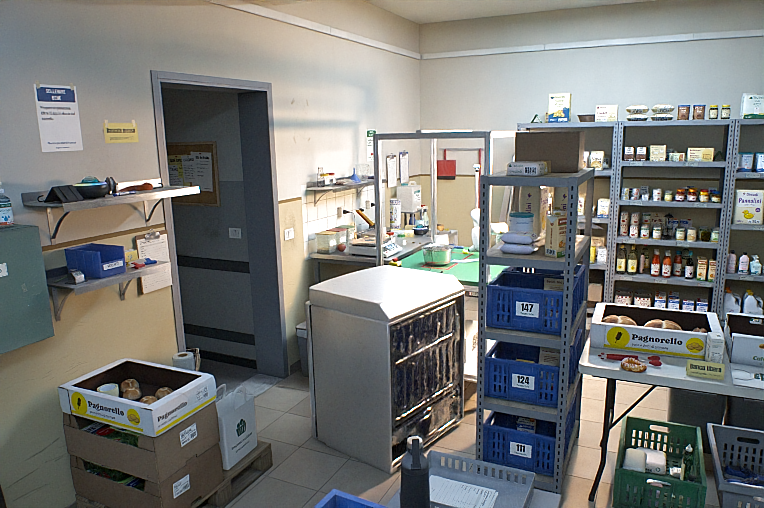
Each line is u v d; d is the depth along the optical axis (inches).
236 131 166.41
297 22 164.19
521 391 113.38
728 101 202.70
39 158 99.42
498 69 235.65
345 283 131.85
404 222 239.92
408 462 60.08
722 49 200.28
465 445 133.88
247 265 173.78
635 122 201.18
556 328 107.83
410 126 245.74
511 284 123.11
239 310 179.64
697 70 204.98
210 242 179.26
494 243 251.27
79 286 96.48
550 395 111.04
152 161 122.24
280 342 170.97
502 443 117.51
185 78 128.56
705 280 204.24
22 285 90.82
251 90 152.02
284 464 127.67
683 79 207.51
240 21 143.92
